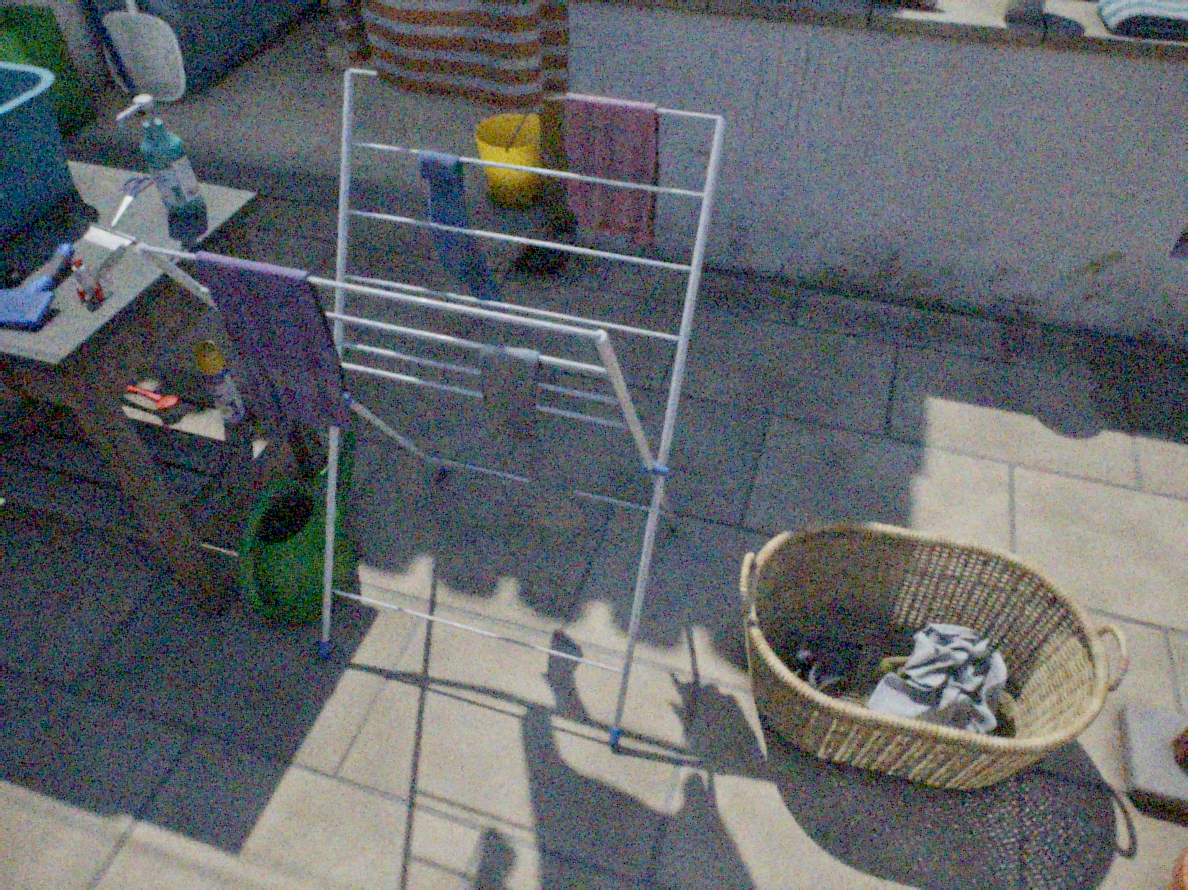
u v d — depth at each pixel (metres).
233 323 1.053
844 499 2.011
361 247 2.796
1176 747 1.513
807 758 1.572
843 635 1.742
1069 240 2.282
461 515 1.987
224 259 0.983
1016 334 2.442
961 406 2.234
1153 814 1.496
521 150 2.770
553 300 2.578
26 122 1.436
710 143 2.403
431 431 2.184
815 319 2.501
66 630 1.778
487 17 1.133
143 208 1.545
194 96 3.621
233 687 1.683
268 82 3.715
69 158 3.239
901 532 1.603
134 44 3.577
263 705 1.655
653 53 2.275
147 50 3.578
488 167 2.859
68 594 1.842
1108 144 2.088
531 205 2.951
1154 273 2.274
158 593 1.842
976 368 2.340
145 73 3.665
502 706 1.650
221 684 1.688
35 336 1.284
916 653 1.562
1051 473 2.068
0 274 1.375
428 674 1.699
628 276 2.663
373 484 2.058
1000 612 1.637
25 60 3.124
